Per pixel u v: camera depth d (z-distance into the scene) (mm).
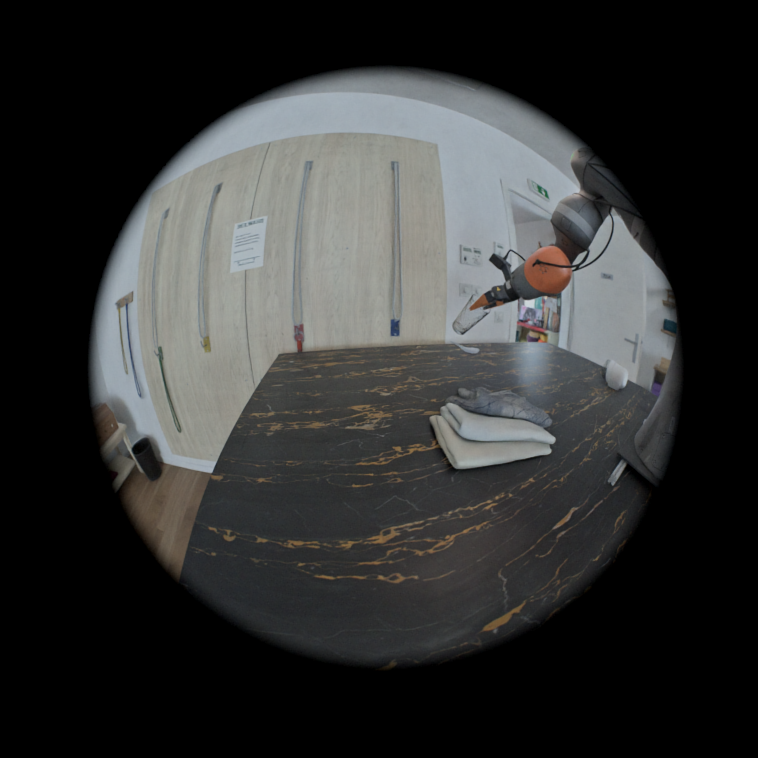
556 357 1023
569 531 164
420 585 156
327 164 864
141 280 688
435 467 362
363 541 224
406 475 347
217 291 958
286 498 280
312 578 157
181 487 976
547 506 229
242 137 583
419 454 398
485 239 1236
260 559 163
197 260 847
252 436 418
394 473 352
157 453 1087
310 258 1050
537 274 463
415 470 358
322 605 121
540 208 1238
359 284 1152
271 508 254
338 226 1026
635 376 872
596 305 1253
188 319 940
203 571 101
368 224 1056
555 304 3113
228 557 144
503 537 203
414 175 992
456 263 1251
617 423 366
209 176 632
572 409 494
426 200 1064
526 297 541
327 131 762
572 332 1644
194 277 876
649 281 1010
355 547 213
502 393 583
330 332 1194
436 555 198
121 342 717
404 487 321
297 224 928
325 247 1049
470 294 1320
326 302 1142
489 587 133
